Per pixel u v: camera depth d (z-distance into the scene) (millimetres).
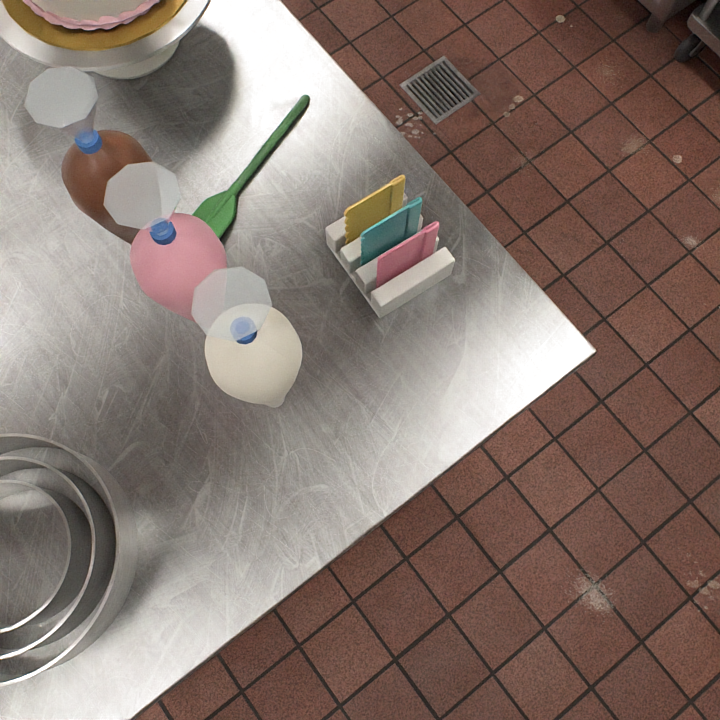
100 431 822
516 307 868
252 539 787
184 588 772
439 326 861
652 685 1569
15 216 903
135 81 963
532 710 1554
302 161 927
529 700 1559
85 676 746
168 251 592
